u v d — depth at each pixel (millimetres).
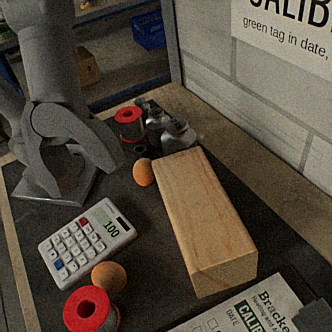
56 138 369
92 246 477
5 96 474
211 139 641
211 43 607
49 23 348
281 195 517
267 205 505
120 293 434
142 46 2608
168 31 729
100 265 425
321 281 406
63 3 358
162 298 421
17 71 3144
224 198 414
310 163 512
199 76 714
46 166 368
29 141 359
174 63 783
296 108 482
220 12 536
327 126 442
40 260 489
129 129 642
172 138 548
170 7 666
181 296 419
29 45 349
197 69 707
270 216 489
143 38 2506
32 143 360
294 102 480
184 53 728
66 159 431
